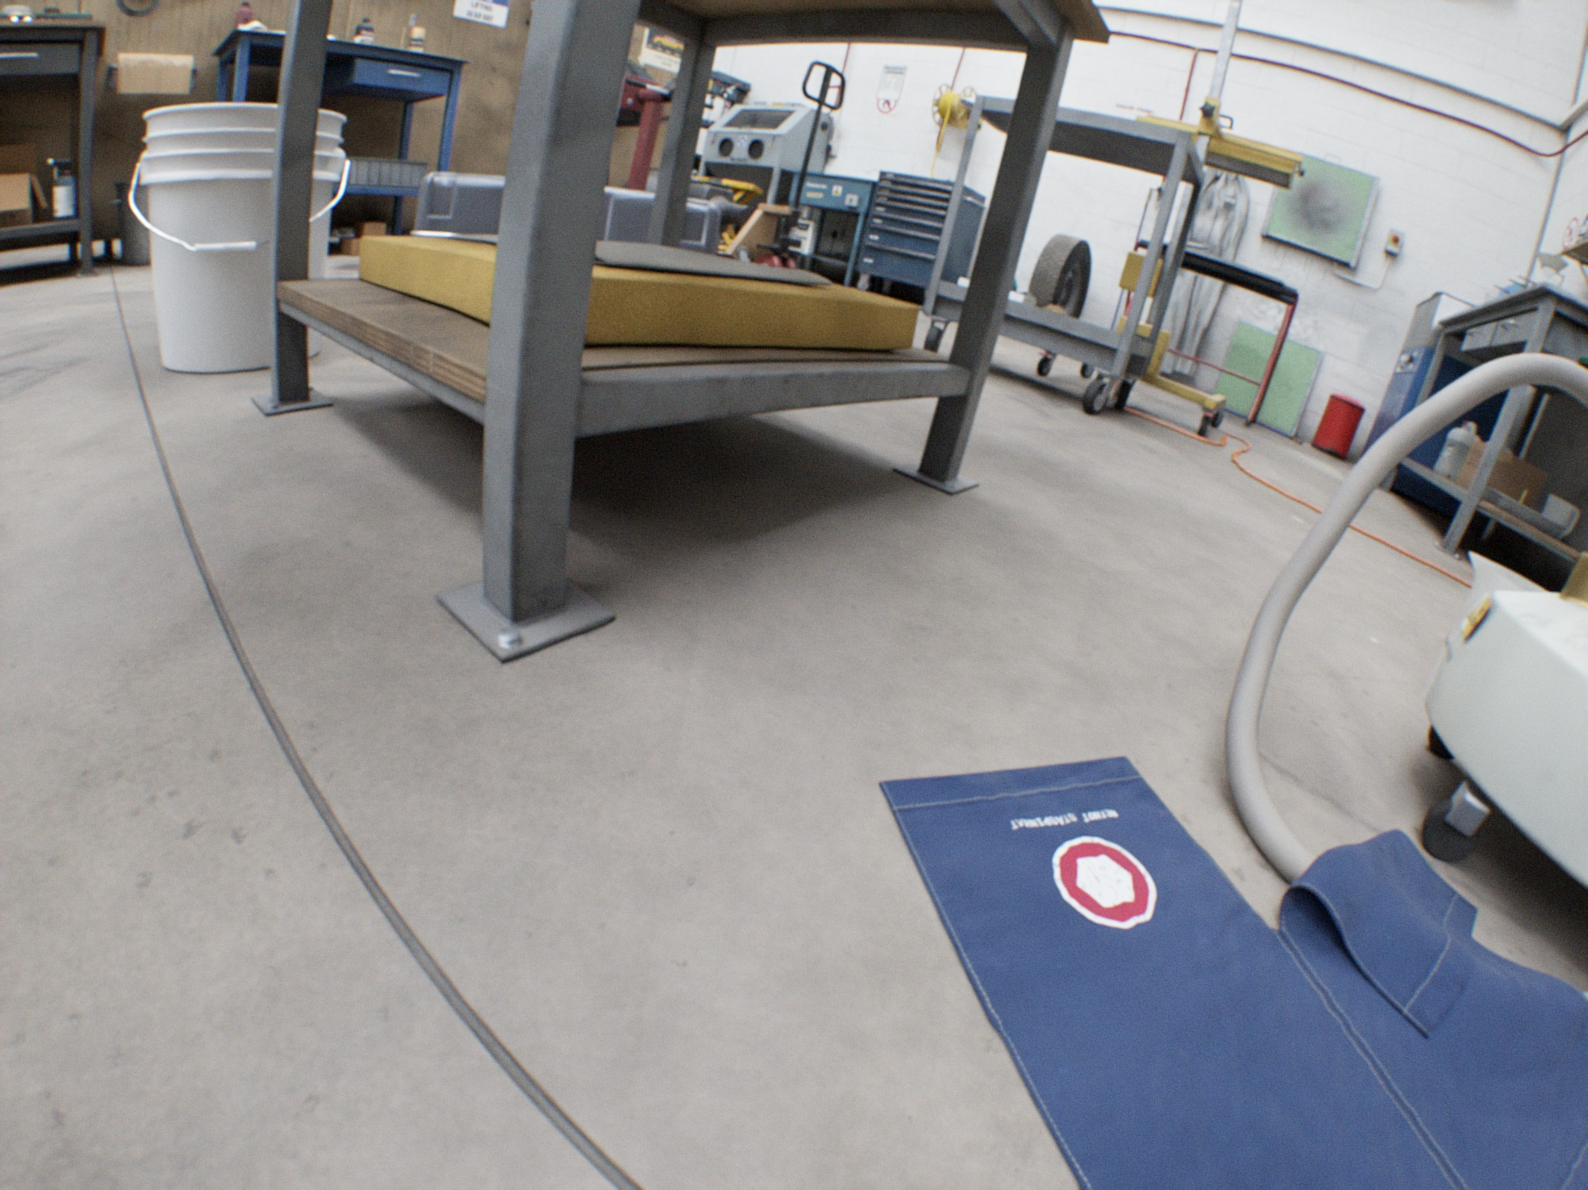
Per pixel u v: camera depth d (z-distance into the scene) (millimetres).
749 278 650
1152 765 409
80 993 141
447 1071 176
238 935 188
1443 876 341
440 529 490
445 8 2383
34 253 2279
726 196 3518
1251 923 293
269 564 396
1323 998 250
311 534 441
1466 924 295
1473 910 308
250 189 641
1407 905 282
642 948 240
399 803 268
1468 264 2825
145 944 168
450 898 235
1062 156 4181
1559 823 270
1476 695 350
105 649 281
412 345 399
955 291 1890
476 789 288
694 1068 201
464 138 2855
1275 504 1364
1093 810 357
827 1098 199
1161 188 3785
